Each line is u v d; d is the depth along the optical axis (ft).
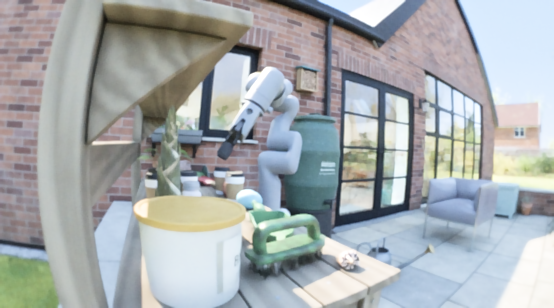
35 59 4.431
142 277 0.917
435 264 6.085
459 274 5.223
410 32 13.279
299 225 1.272
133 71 0.641
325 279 1.107
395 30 11.960
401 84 12.458
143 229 0.779
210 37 0.764
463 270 5.400
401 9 12.452
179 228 0.735
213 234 0.803
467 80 18.837
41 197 0.454
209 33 0.754
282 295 0.952
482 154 21.463
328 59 9.507
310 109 9.339
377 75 11.383
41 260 4.112
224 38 0.799
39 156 0.455
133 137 3.326
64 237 0.485
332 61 9.914
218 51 0.922
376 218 11.594
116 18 0.581
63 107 0.495
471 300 3.903
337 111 10.034
